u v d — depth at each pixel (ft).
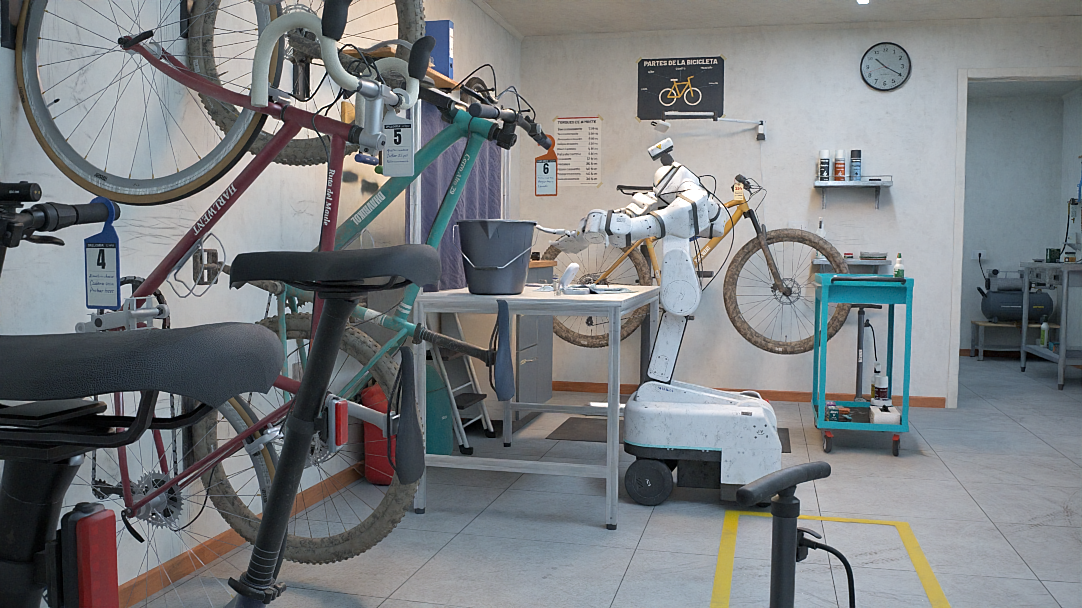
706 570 9.167
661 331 11.901
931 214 18.566
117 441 1.377
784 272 19.347
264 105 5.426
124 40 6.195
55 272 7.157
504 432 14.800
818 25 18.818
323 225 6.116
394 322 8.344
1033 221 27.359
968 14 17.787
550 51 20.296
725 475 11.175
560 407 14.552
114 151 7.785
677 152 19.748
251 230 9.940
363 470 12.808
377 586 8.656
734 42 19.323
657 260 19.987
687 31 19.488
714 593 8.533
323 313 3.704
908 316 14.082
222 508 8.854
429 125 11.556
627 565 9.306
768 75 19.193
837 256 17.131
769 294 19.449
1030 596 8.422
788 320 19.383
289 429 3.772
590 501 11.665
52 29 7.039
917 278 18.704
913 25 18.412
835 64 18.853
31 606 1.539
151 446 8.363
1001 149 27.464
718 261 19.669
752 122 19.012
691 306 11.631
